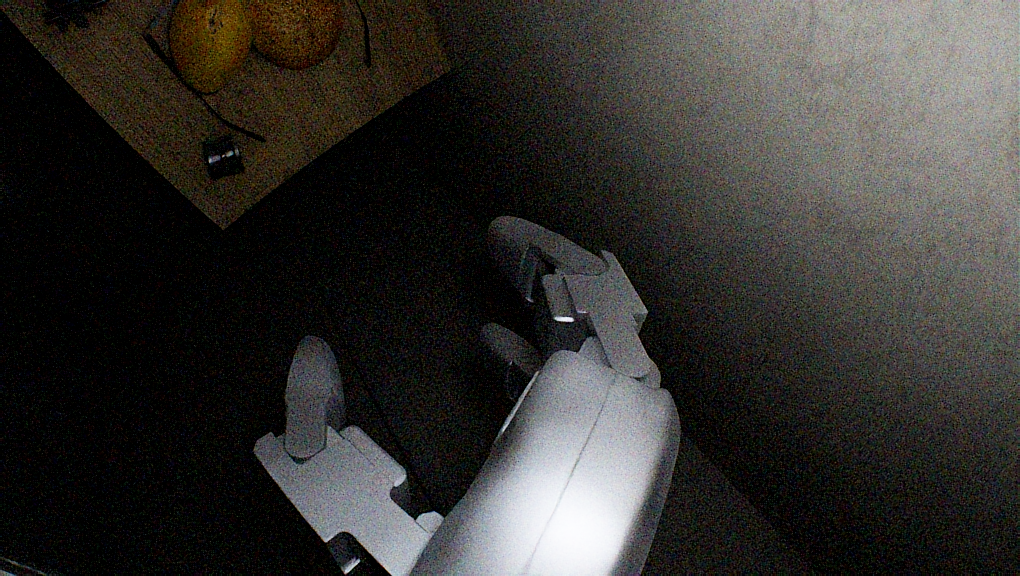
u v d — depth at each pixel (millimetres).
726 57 141
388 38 327
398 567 74
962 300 104
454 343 693
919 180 100
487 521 65
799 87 122
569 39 215
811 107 123
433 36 350
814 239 159
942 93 78
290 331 800
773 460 329
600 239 369
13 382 699
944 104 79
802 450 272
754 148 159
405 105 675
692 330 324
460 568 60
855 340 167
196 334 875
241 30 216
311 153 355
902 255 121
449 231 828
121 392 849
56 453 726
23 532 513
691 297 292
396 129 916
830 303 171
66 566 563
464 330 702
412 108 647
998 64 59
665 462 74
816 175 139
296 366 120
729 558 432
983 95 67
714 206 208
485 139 453
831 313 174
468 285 748
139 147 253
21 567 85
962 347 111
